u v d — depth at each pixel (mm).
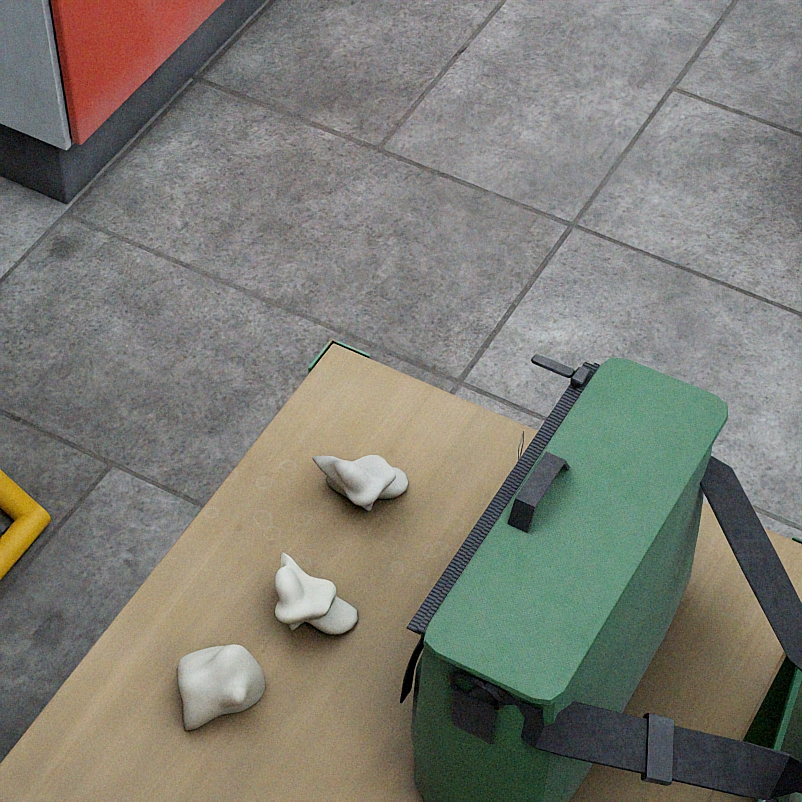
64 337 2322
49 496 2168
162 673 1200
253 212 2464
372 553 1260
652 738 1045
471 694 1014
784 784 1078
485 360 2306
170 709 1183
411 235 2440
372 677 1200
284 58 2657
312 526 1274
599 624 1016
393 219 2458
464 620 1016
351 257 2414
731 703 1190
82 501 2166
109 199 2476
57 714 1180
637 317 2353
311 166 2519
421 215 2463
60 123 2323
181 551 1260
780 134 2568
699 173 2518
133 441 2221
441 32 2697
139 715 1180
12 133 2422
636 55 2669
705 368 2301
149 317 2345
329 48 2672
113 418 2242
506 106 2598
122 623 1223
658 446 1093
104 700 1187
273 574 1249
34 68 2276
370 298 2369
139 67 2401
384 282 2387
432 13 2724
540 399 2267
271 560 1256
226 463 2202
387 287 2382
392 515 1280
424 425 1330
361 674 1201
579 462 1085
